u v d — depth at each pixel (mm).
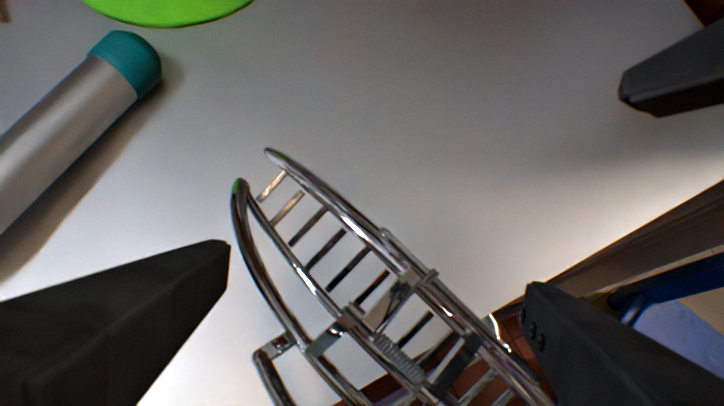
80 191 273
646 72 90
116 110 269
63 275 261
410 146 295
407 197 287
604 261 701
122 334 78
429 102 304
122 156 280
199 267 110
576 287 936
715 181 304
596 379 89
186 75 296
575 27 326
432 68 310
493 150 299
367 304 269
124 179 277
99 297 83
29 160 245
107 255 266
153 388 251
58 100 254
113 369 76
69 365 64
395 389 1127
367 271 274
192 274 106
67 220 269
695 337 1056
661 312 1064
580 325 102
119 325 76
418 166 292
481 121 303
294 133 292
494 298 276
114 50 266
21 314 73
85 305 79
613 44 325
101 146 281
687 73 86
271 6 313
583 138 305
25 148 245
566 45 322
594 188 297
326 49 308
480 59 314
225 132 289
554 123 306
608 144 306
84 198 273
